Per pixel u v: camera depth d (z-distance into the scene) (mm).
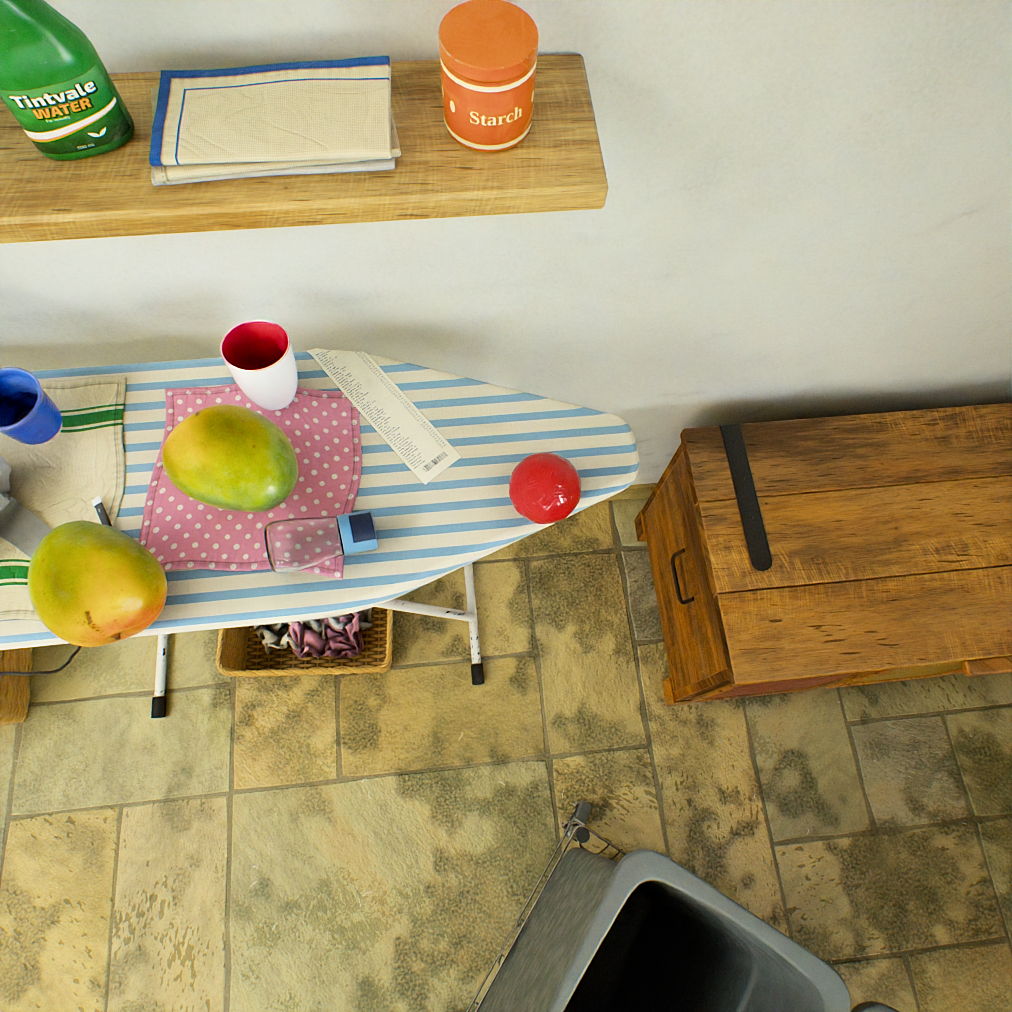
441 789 1658
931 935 1593
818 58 752
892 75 781
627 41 712
